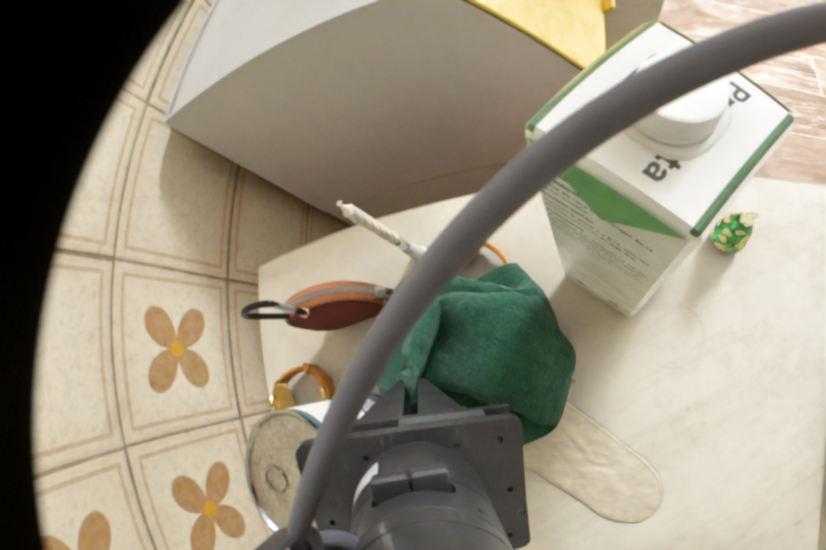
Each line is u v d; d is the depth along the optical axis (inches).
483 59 7.33
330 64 4.24
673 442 13.63
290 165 7.04
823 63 40.85
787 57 39.16
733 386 13.96
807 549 16.40
